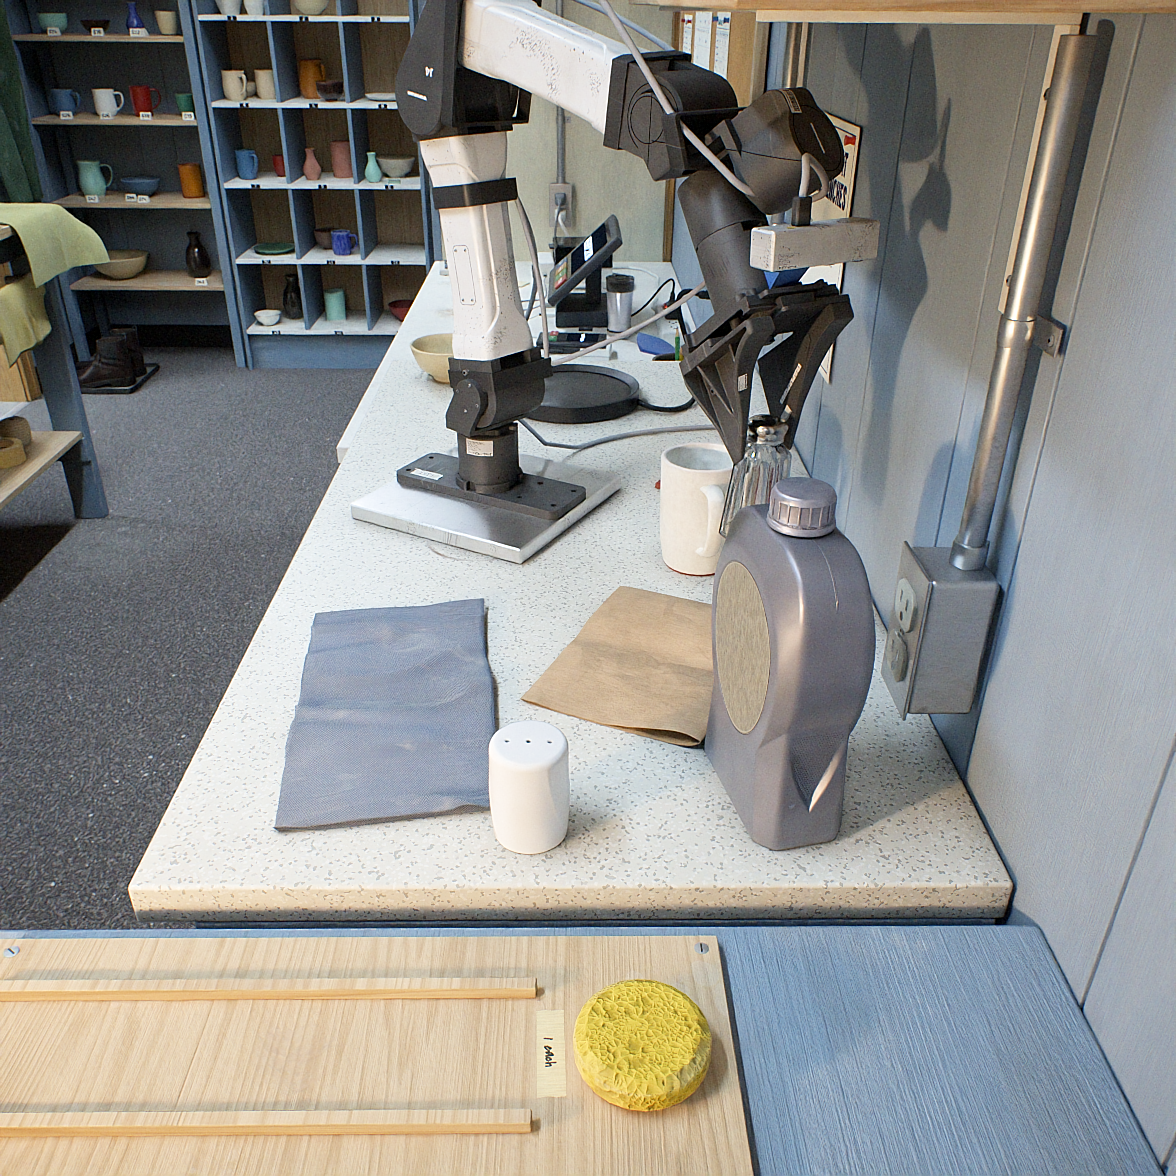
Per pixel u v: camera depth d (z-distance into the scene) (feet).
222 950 1.878
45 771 6.922
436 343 4.867
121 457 11.660
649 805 2.266
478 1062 1.684
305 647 2.807
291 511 10.467
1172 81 1.548
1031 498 2.023
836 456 3.516
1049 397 1.947
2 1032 1.726
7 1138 1.566
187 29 12.497
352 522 3.481
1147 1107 1.614
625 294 6.979
